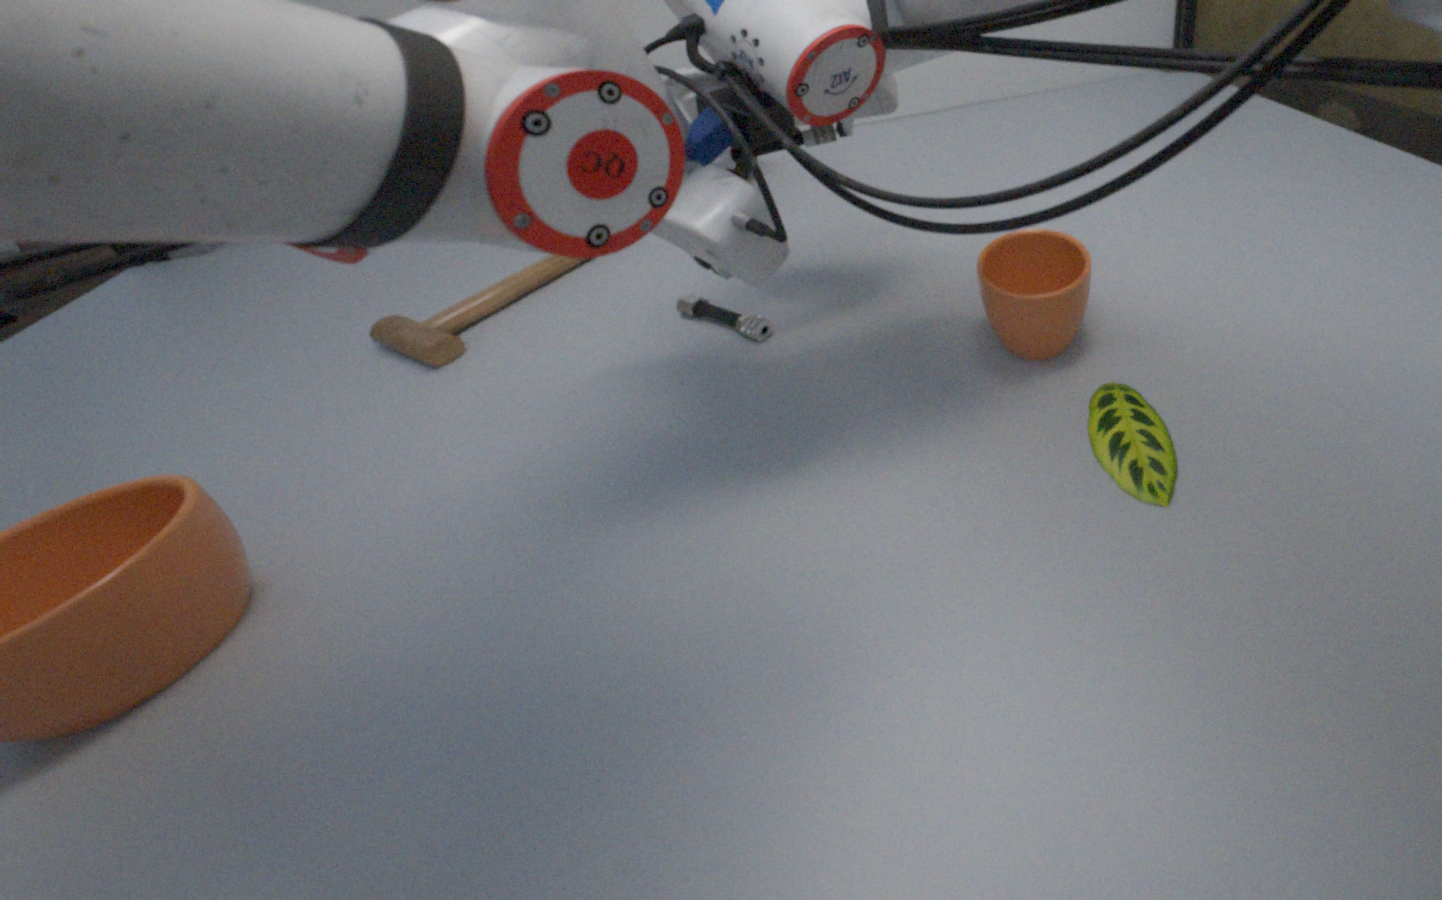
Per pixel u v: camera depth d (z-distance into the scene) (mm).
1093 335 608
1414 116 1793
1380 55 1846
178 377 593
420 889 277
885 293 683
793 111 362
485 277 739
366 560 419
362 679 353
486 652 364
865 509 442
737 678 348
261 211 157
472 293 708
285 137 153
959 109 1266
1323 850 279
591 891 274
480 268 758
